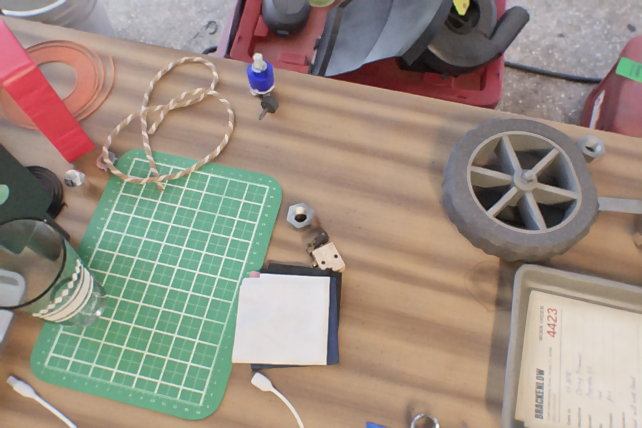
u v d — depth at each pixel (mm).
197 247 657
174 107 739
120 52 783
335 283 625
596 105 1640
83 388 589
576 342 607
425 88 1334
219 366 599
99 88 757
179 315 622
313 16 1464
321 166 707
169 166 702
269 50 1416
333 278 624
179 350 606
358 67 1263
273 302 615
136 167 702
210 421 579
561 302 626
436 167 706
